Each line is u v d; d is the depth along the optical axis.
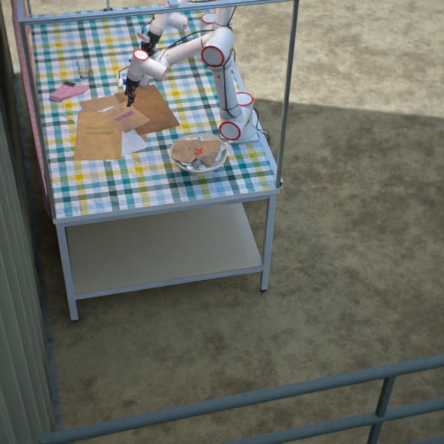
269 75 6.161
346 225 5.053
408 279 4.753
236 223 4.713
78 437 2.261
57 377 4.220
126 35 5.038
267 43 6.466
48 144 4.288
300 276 4.747
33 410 2.623
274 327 4.480
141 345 4.373
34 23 3.182
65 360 4.295
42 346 3.865
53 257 4.804
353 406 4.143
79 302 4.570
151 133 4.375
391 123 5.783
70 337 4.400
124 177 4.122
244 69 6.208
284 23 6.678
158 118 4.466
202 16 4.784
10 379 1.988
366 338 4.445
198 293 4.637
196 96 4.618
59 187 4.058
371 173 5.401
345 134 5.684
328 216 5.105
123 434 3.999
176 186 4.085
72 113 4.479
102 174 4.134
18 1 3.274
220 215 4.756
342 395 4.186
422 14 6.816
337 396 4.181
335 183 5.323
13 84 5.707
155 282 4.392
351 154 5.534
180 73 4.772
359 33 6.596
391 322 4.527
